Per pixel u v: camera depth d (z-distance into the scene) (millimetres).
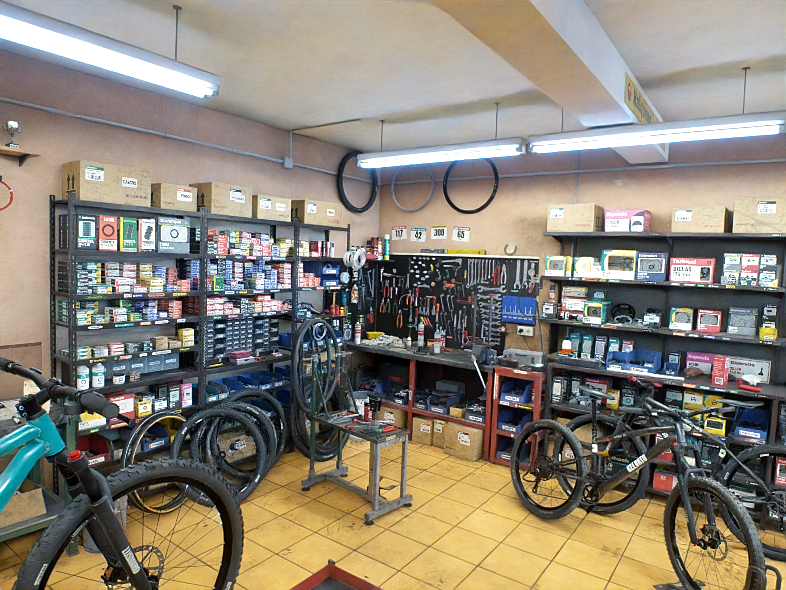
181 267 4115
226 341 4387
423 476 4418
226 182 4435
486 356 4808
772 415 3579
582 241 4822
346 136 5084
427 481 4319
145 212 3869
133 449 3390
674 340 4398
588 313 4589
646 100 3500
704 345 4267
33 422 1249
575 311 4728
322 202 4964
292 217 4899
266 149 4757
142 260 3878
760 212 3740
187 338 3916
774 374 3973
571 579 3009
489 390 4746
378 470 3598
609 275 4379
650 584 2974
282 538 3350
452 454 4910
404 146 5438
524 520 3706
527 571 3079
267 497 3917
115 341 3755
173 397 3852
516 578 3006
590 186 4765
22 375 1370
